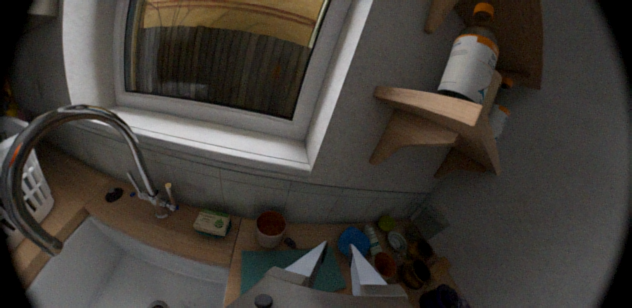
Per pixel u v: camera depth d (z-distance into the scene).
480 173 0.315
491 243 0.206
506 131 0.226
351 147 0.304
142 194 0.192
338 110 0.255
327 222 0.435
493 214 0.234
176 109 0.315
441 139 0.159
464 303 0.172
